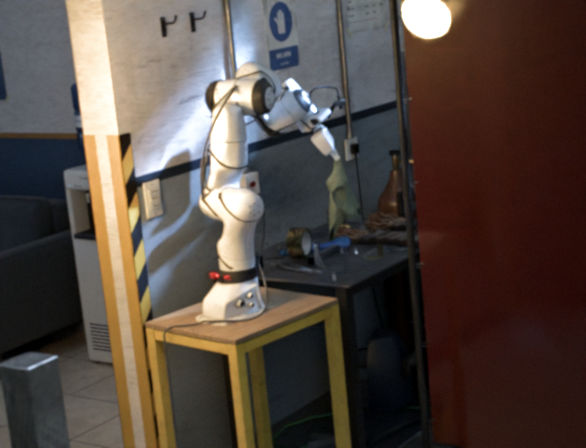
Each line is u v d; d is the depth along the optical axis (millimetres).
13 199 6543
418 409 4680
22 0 6480
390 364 4648
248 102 3794
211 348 3702
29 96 6616
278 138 4675
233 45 4389
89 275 6116
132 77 4017
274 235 4687
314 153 4872
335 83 4965
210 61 4330
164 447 3960
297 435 4542
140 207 4080
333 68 4948
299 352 4861
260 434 4285
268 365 4700
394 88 5332
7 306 6081
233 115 3751
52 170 6648
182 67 4212
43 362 1184
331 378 3995
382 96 5257
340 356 3976
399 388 4673
